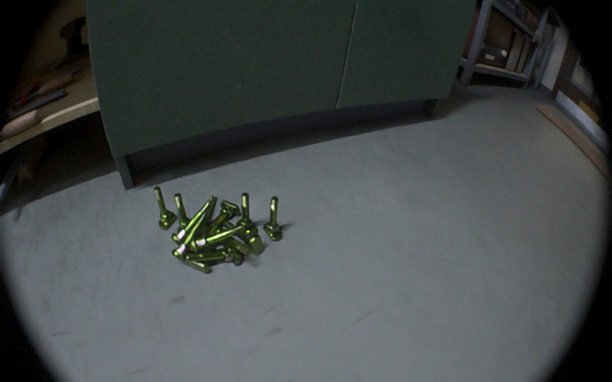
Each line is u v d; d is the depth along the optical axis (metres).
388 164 0.559
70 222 0.353
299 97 0.467
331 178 0.506
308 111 0.498
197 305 0.309
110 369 0.218
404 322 0.322
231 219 0.414
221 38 0.331
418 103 0.744
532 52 1.437
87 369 0.205
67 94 0.352
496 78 1.560
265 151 0.540
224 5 0.299
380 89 0.547
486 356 0.277
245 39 0.349
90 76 0.408
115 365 0.224
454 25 0.512
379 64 0.499
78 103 0.326
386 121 0.694
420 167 0.569
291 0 0.336
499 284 0.368
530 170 0.663
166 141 0.392
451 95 0.966
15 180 0.384
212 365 0.258
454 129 0.738
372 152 0.582
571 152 0.929
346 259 0.387
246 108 0.430
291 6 0.343
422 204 0.486
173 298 0.309
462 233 0.445
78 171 0.438
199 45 0.322
